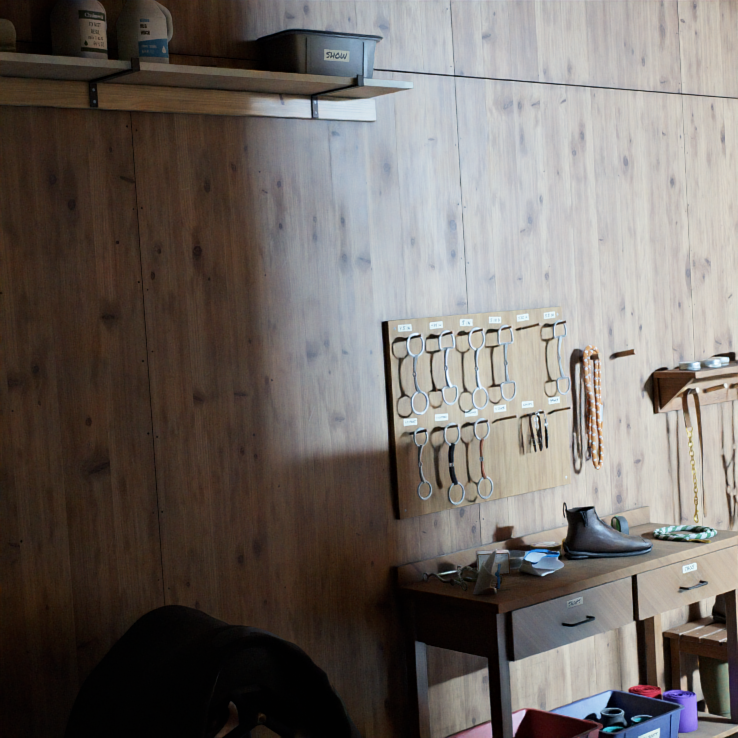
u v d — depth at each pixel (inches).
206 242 149.83
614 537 176.44
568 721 174.61
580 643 191.19
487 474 177.78
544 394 185.06
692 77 208.35
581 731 173.13
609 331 195.38
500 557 169.74
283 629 156.82
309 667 116.14
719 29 212.98
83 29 132.52
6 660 134.31
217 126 150.78
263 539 154.95
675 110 205.58
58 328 138.01
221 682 117.01
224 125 151.40
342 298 162.61
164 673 119.54
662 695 188.73
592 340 192.87
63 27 133.27
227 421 151.68
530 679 184.42
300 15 158.43
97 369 140.94
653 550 179.42
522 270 183.33
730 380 213.49
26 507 135.70
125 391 143.13
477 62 177.65
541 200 185.83
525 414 182.57
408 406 168.58
